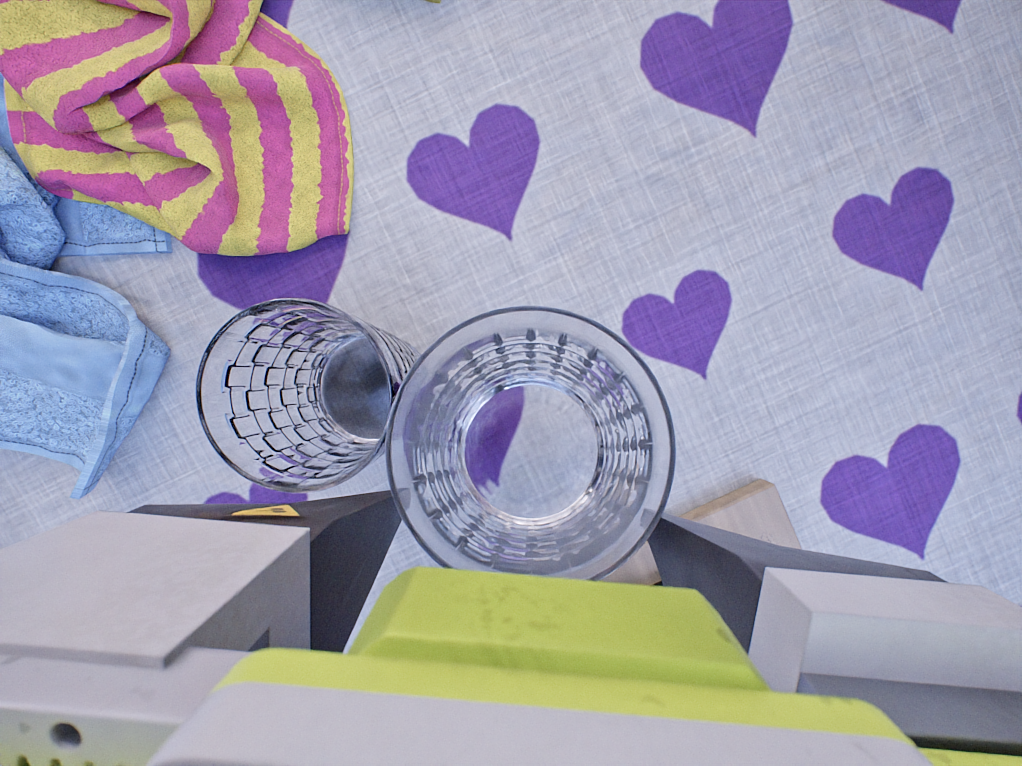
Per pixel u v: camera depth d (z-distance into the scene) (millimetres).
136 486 250
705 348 252
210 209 214
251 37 231
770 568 66
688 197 245
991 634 55
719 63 240
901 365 255
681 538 99
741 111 242
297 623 65
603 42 238
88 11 204
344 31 234
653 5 237
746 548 81
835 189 247
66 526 61
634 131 242
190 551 58
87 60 201
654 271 248
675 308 250
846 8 239
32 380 223
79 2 202
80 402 234
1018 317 255
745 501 244
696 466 257
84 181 213
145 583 50
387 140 239
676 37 239
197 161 206
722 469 257
